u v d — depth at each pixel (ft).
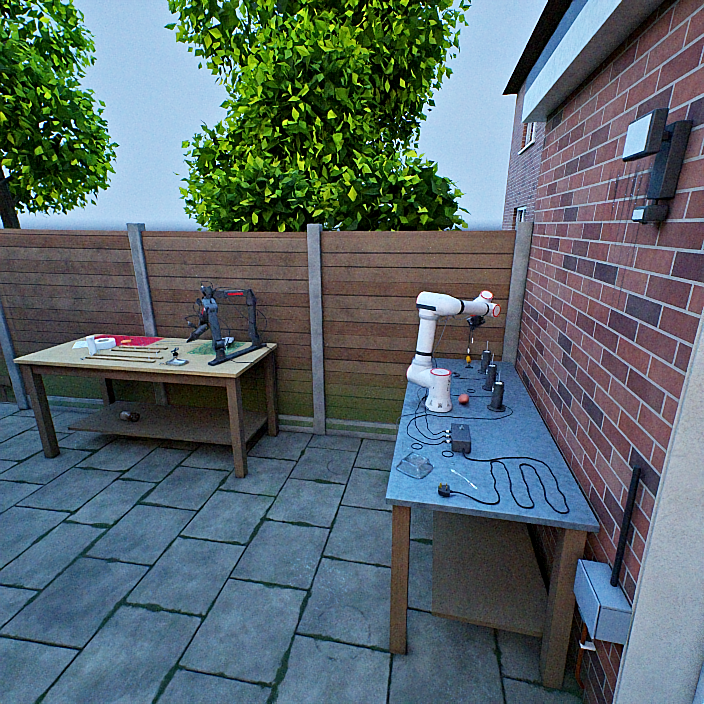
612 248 5.067
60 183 20.144
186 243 11.150
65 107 18.418
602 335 5.196
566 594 5.130
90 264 11.911
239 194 12.782
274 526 8.405
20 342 13.212
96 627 6.434
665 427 3.756
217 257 11.093
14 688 5.682
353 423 11.733
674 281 3.745
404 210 11.706
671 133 3.731
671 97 4.040
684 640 4.200
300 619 6.467
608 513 4.808
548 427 7.267
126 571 7.412
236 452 9.795
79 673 5.815
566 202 7.001
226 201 12.065
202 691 5.547
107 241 11.593
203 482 9.856
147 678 5.718
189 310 11.729
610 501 4.768
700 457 3.654
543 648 5.595
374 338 10.893
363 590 6.953
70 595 6.984
